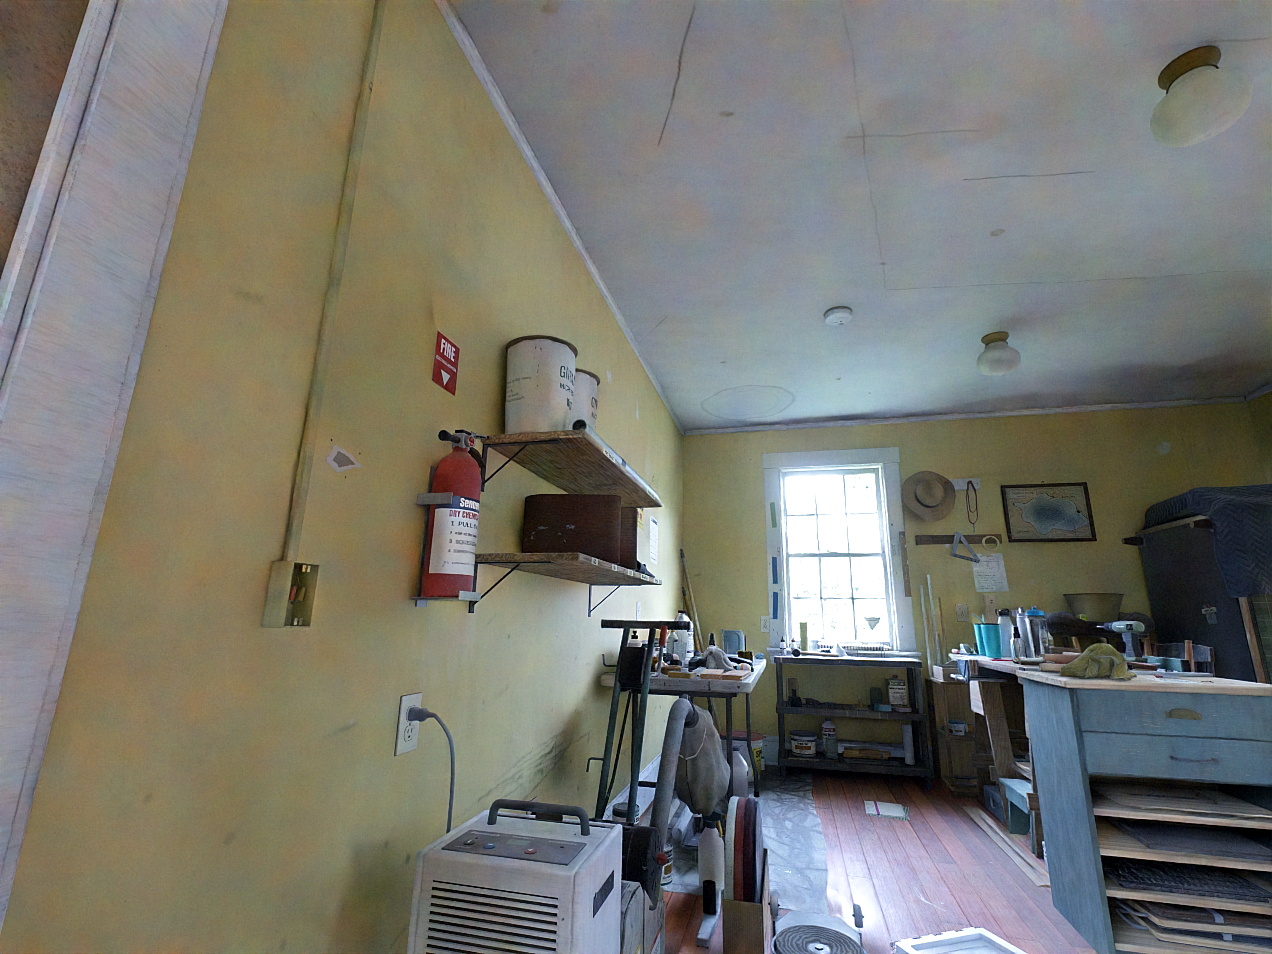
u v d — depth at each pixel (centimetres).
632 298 287.8
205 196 84.5
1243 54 160.4
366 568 113.6
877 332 316.7
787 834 272.1
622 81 171.9
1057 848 202.0
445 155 147.7
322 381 103.0
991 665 277.3
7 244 62.4
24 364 61.0
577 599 226.3
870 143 192.4
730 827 174.4
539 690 188.7
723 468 468.5
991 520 411.6
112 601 70.7
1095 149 193.1
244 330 89.8
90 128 67.9
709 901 192.5
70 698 66.1
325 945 99.9
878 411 434.0
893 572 417.3
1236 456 384.9
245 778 86.7
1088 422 411.4
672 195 217.6
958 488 420.2
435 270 141.1
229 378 87.0
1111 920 184.1
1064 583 391.6
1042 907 206.5
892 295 280.9
